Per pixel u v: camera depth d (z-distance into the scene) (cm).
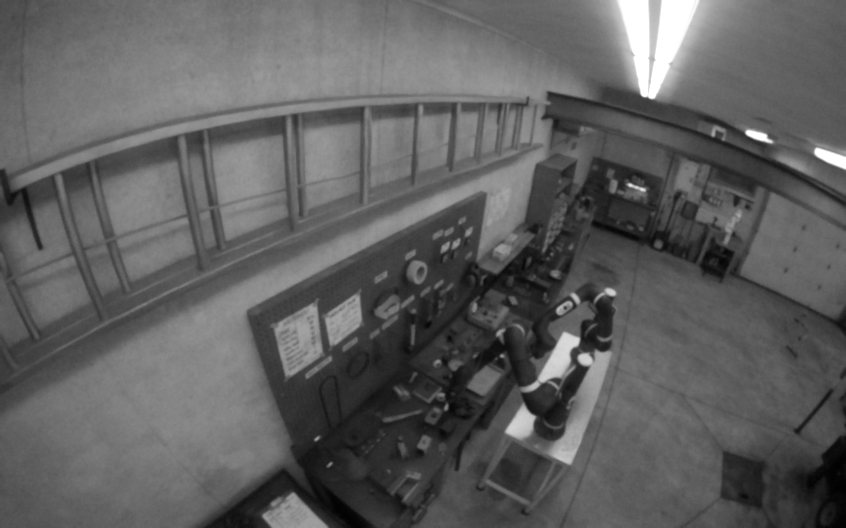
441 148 179.1
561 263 424.4
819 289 430.9
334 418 171.4
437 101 132.9
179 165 62.4
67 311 52.2
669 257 619.4
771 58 64.9
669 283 524.5
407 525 171.8
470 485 227.1
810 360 318.9
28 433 36.9
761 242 514.8
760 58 71.4
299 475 163.6
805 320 420.5
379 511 134.1
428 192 183.3
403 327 199.3
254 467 129.7
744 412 264.7
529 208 356.1
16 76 25.6
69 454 49.8
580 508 204.0
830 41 28.9
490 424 278.8
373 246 155.7
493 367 227.5
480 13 148.3
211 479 106.9
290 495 128.5
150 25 50.9
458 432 181.3
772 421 241.3
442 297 232.3
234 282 100.5
